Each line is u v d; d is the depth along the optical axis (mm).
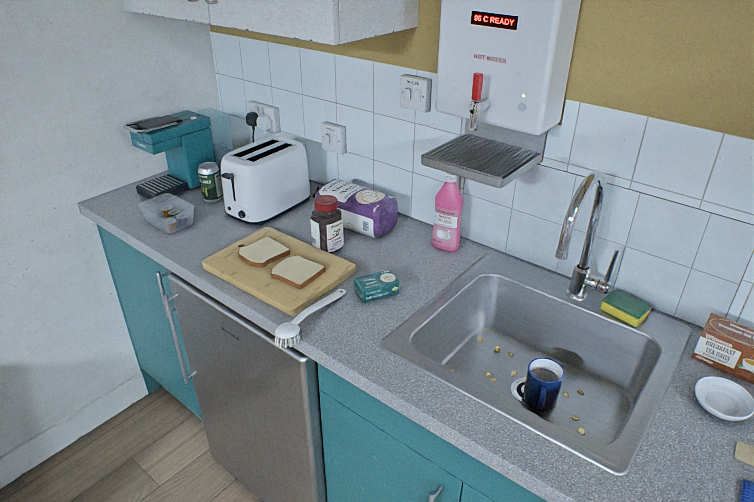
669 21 1039
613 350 1282
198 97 1998
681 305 1251
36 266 1730
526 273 1426
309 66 1698
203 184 1726
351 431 1309
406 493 1267
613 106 1174
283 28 1265
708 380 1072
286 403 1379
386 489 1318
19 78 1509
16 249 1662
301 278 1347
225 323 1414
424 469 1178
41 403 1899
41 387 1880
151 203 1763
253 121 1911
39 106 1578
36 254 1717
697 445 958
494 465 960
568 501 878
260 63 1837
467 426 1000
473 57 1204
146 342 2004
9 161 1562
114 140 1799
